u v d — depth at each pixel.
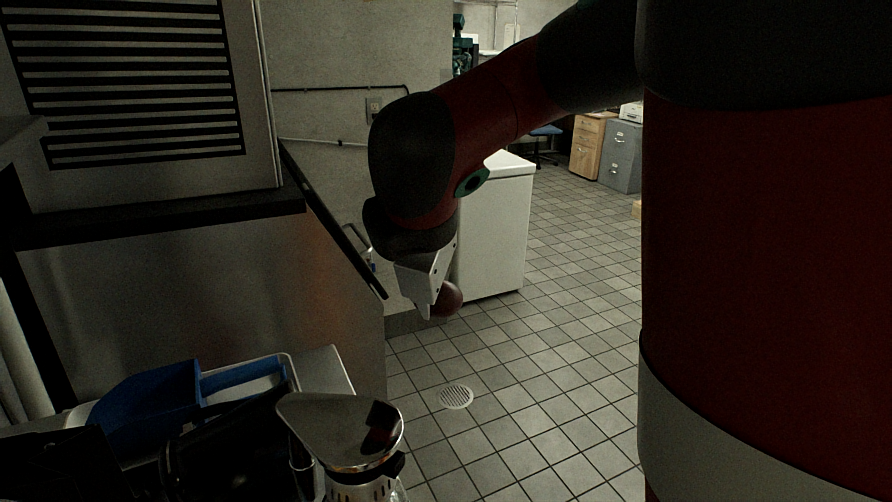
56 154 1.029
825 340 0.079
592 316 2.844
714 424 0.101
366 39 1.903
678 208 0.103
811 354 0.081
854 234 0.073
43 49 0.952
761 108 0.079
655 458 0.125
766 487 0.092
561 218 4.287
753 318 0.089
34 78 0.963
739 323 0.092
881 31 0.063
